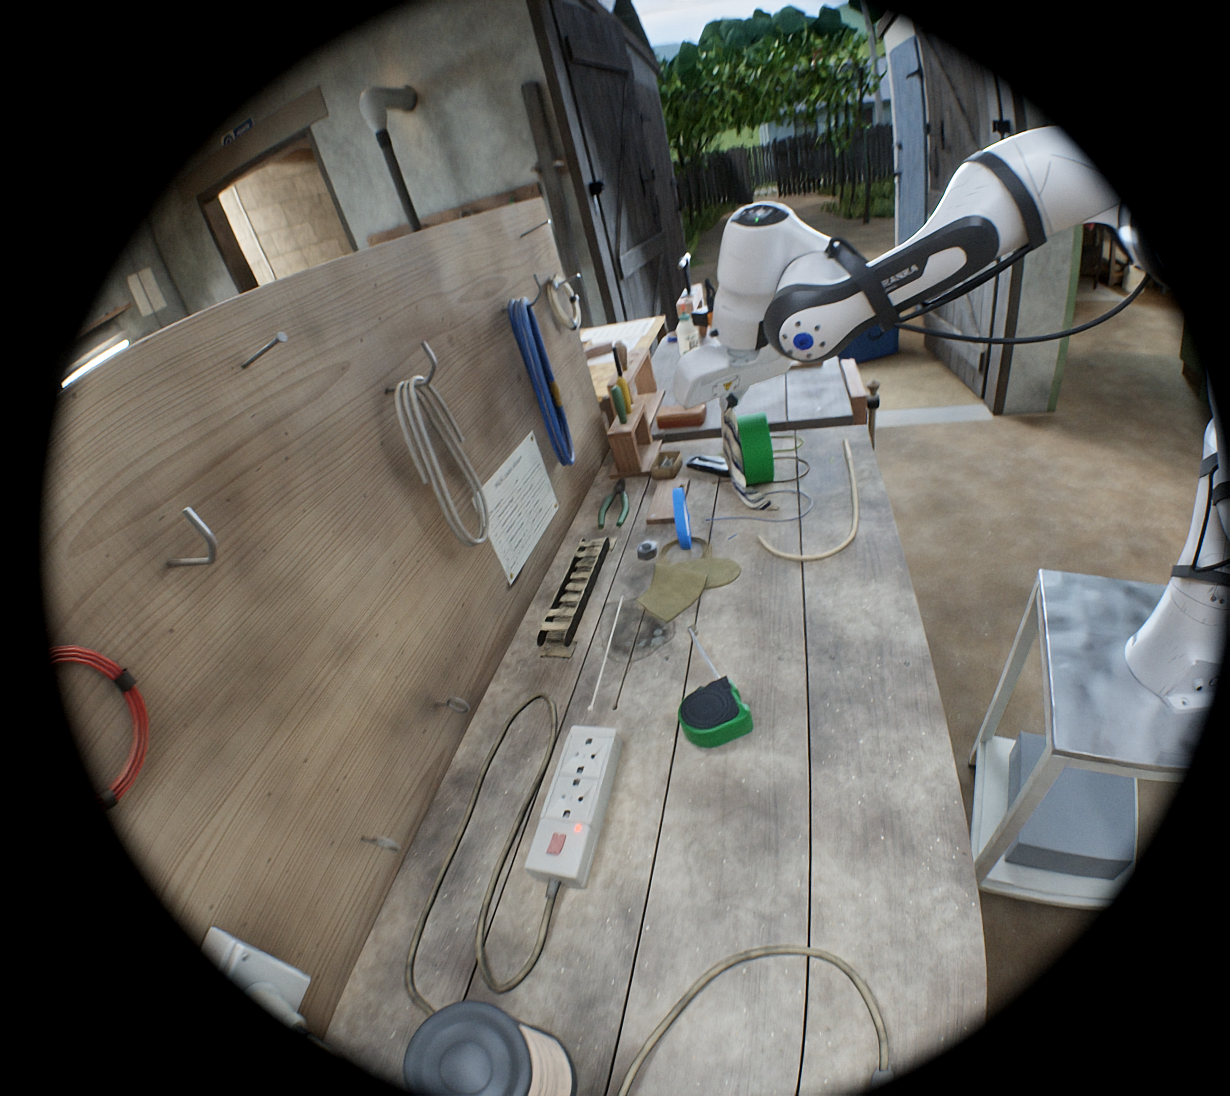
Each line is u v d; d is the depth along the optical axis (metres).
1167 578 1.511
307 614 0.427
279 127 2.279
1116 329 3.109
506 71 2.018
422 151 2.296
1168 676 0.605
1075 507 1.887
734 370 0.776
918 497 2.155
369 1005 0.400
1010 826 0.767
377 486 0.512
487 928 0.447
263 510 0.390
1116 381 2.568
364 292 0.493
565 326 0.917
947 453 2.363
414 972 0.422
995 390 2.467
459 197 2.414
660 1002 0.375
